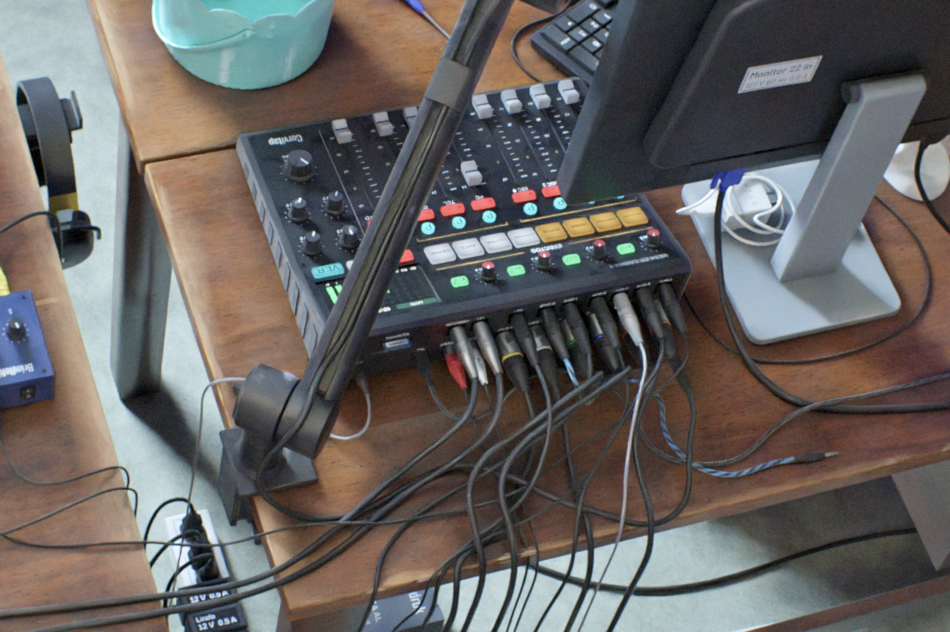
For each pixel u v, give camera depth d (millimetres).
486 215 2083
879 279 2174
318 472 1967
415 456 1969
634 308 2081
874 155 2006
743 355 2101
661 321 2069
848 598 2855
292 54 2157
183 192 2107
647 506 1979
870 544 2904
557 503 1967
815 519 2912
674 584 2824
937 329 2167
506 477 1974
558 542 1969
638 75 1871
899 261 2205
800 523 2904
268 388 1856
